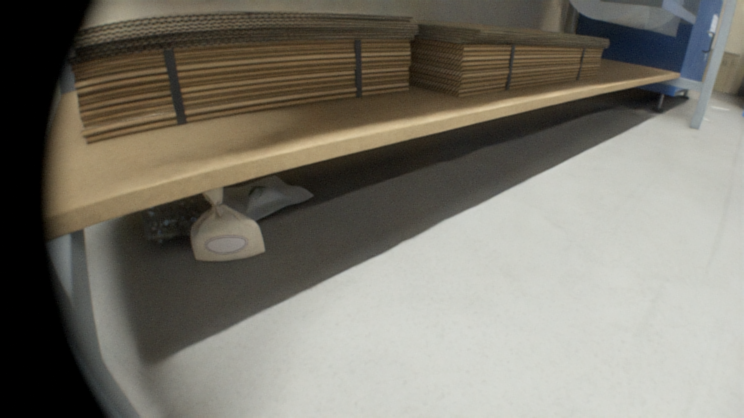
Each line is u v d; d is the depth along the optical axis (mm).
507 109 548
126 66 299
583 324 442
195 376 330
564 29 1770
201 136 329
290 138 338
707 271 558
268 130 356
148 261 473
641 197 800
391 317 431
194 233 467
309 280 477
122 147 293
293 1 817
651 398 349
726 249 623
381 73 528
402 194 724
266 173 302
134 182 236
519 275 521
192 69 345
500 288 493
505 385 359
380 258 532
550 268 541
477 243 587
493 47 579
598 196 786
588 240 620
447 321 432
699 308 477
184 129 345
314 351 377
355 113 435
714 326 445
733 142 1365
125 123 315
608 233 647
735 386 359
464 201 717
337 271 498
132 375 314
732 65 2932
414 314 438
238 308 419
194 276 459
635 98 2055
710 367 384
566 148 1076
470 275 513
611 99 1931
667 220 709
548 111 1513
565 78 826
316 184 735
